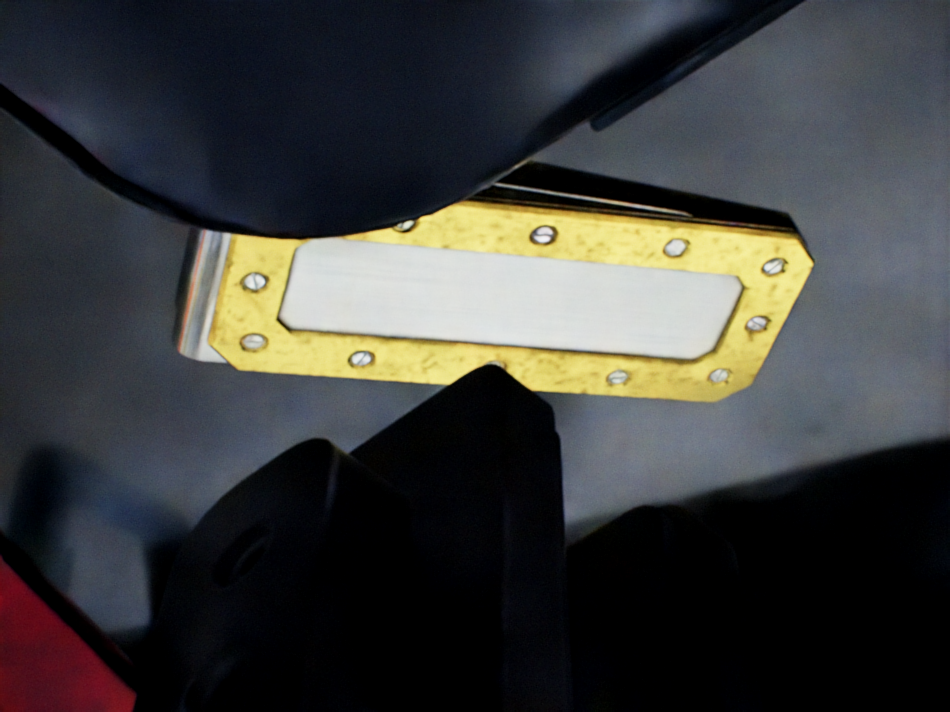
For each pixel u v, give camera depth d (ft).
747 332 0.561
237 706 0.309
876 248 0.551
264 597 0.333
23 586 0.622
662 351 0.563
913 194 0.537
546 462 0.367
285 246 0.503
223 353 0.529
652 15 0.303
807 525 0.640
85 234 0.524
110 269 0.534
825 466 0.619
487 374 0.387
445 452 0.375
